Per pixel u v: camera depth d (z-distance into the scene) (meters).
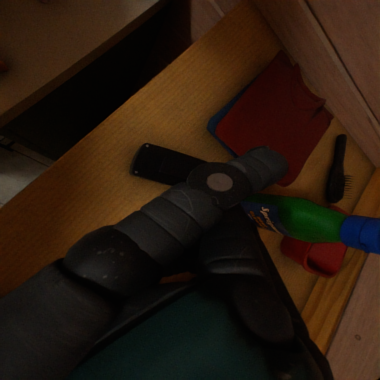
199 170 0.052
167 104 0.301
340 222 0.183
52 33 0.288
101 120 0.865
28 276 0.233
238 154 0.319
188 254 0.101
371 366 0.358
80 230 0.255
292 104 0.377
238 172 0.053
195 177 0.050
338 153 0.486
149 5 0.347
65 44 0.295
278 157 0.059
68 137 0.669
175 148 0.309
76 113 0.529
